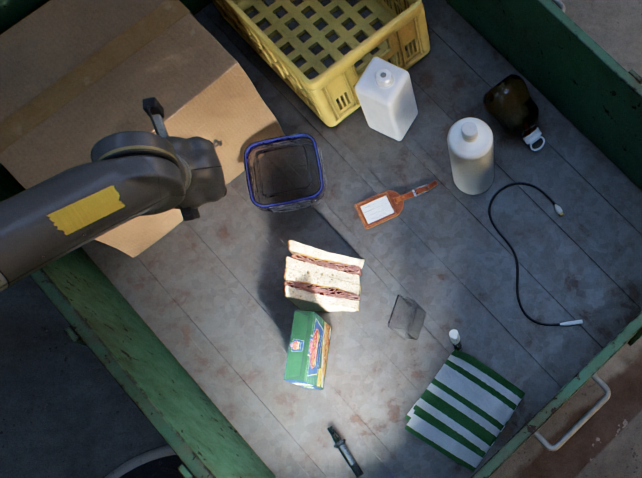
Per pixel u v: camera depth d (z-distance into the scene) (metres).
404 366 1.292
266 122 1.315
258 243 1.338
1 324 1.826
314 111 1.389
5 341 1.815
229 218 1.347
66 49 1.134
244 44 1.441
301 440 1.249
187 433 1.014
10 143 1.088
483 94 1.444
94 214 0.689
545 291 1.343
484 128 1.230
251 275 1.321
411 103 1.353
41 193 0.661
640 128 1.231
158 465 1.508
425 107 1.429
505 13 1.319
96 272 1.267
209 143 0.902
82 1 1.158
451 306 1.326
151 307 1.296
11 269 0.635
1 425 1.762
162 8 1.162
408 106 1.345
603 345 1.319
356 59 1.278
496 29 1.397
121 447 1.764
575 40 1.191
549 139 1.422
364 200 1.364
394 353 1.297
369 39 1.270
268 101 1.414
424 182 1.387
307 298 1.234
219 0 1.339
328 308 1.293
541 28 1.252
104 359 1.002
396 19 1.284
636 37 2.147
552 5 1.192
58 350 1.817
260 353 1.285
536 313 1.331
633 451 1.828
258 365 1.279
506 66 1.463
